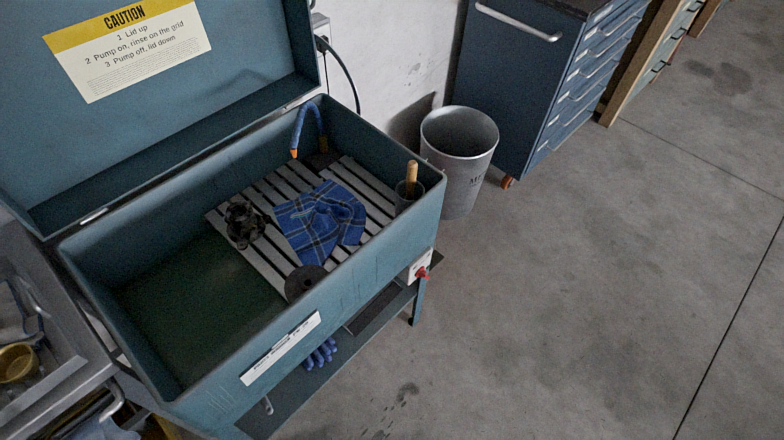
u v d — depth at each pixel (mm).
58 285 834
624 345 1726
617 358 1693
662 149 2422
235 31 1050
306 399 1272
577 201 2174
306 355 1019
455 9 1728
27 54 779
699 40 3129
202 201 1116
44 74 814
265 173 1231
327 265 1060
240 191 1199
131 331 921
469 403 1577
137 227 1012
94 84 886
